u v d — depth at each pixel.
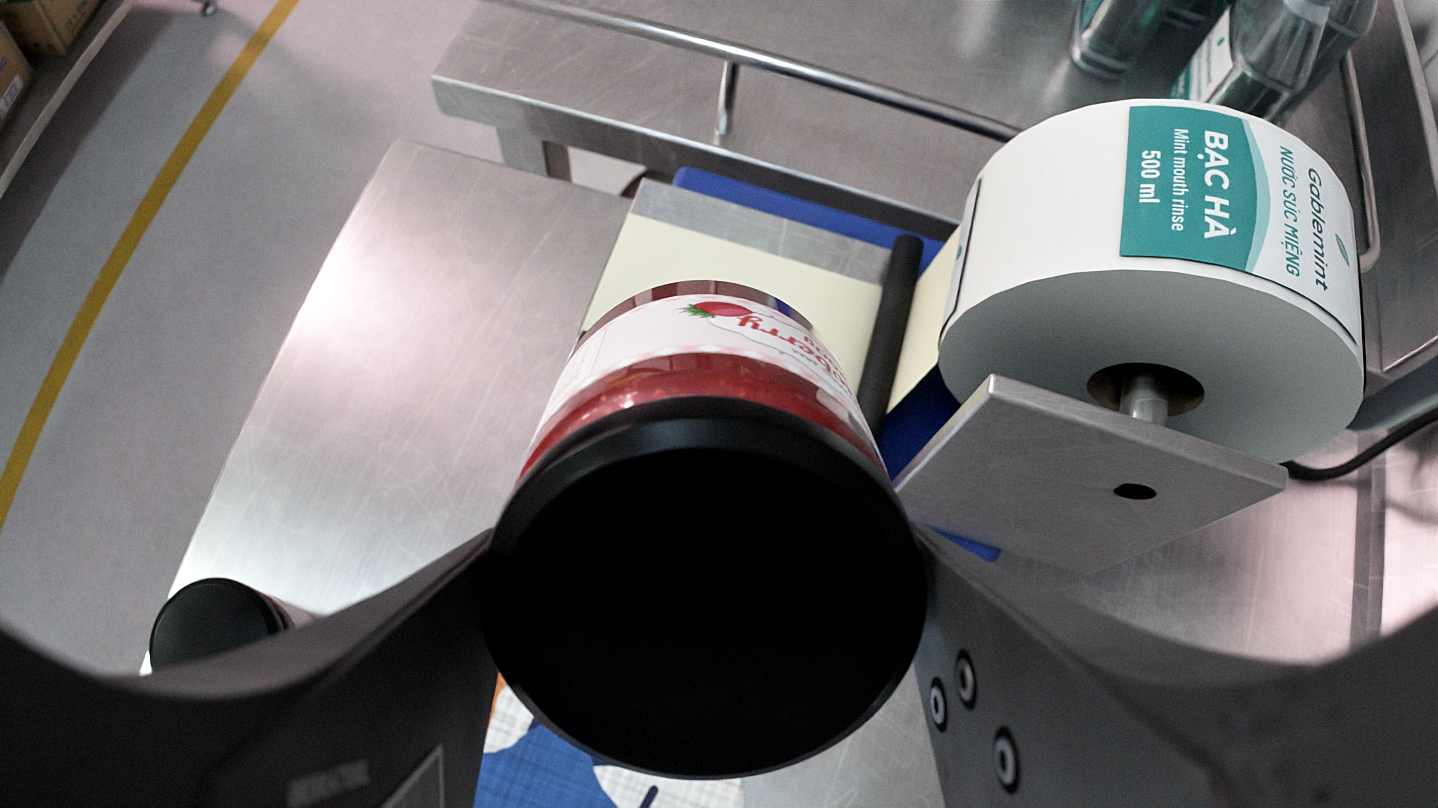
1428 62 0.618
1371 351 0.545
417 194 0.518
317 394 0.466
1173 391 0.300
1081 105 0.595
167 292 1.391
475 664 0.124
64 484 1.247
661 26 0.486
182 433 1.304
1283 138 0.242
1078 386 0.297
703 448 0.113
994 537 0.353
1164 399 0.278
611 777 0.407
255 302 1.400
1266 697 0.052
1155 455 0.245
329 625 0.091
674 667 0.126
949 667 0.121
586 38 0.575
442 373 0.477
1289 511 0.494
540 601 0.121
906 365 0.357
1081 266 0.240
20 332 1.333
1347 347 0.228
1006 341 0.285
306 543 0.435
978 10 0.621
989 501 0.317
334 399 0.466
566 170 0.701
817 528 0.118
